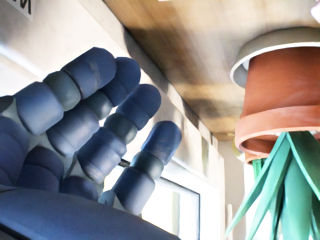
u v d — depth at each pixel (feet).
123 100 0.423
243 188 2.331
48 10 0.652
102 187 0.437
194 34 1.145
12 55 0.564
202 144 1.736
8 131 0.284
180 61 1.331
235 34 1.135
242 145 1.214
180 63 1.347
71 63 0.343
